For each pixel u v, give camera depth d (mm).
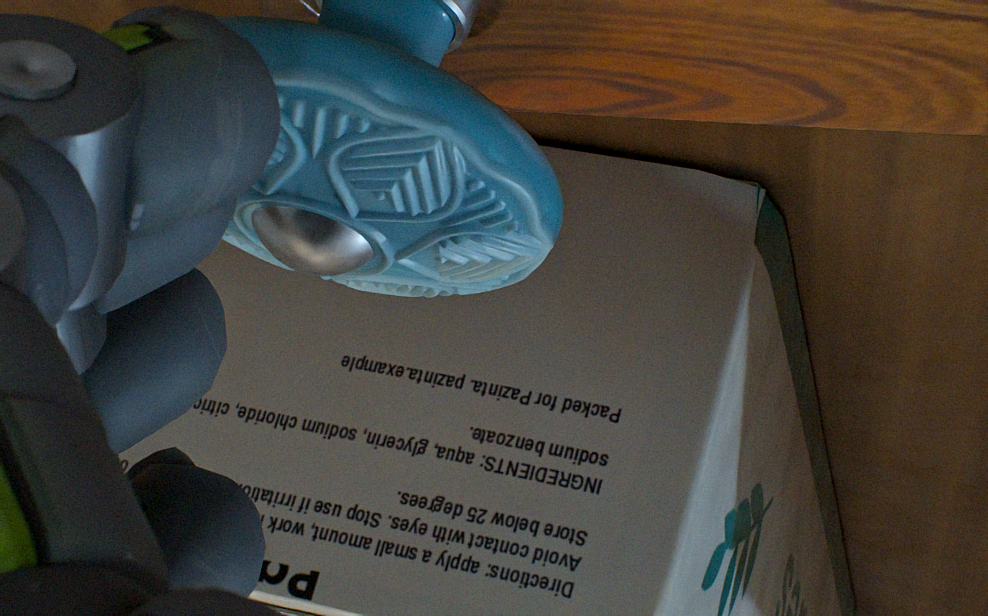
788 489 336
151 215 133
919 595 438
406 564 274
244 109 135
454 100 193
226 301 295
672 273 283
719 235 284
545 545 271
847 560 430
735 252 283
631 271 284
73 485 101
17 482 100
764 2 214
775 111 235
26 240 115
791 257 308
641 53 226
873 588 442
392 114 192
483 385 281
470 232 204
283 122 195
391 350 286
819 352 337
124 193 131
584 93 235
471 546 273
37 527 98
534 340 283
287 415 286
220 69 134
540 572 269
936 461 366
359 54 192
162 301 173
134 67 131
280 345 290
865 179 280
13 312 110
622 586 267
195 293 175
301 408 286
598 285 284
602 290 284
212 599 95
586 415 277
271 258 222
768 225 290
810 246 303
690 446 272
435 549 274
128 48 133
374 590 273
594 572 268
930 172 274
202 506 184
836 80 227
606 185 290
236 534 185
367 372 286
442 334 286
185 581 182
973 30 215
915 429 355
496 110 197
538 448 276
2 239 114
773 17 217
